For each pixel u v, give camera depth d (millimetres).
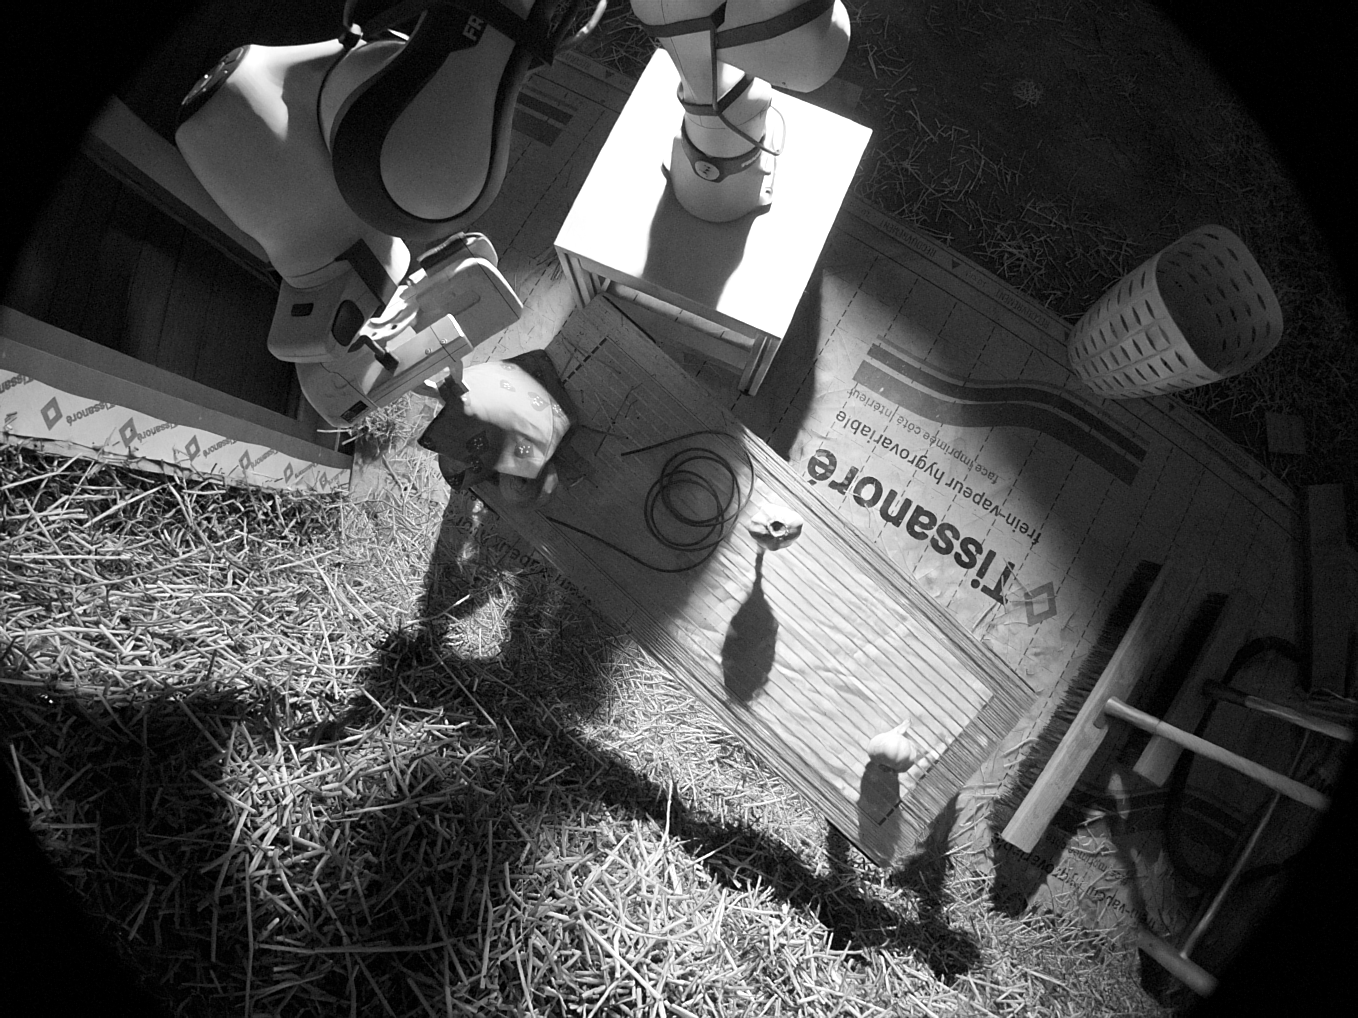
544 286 1305
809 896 908
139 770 468
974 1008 780
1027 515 1279
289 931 424
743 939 656
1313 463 1290
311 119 354
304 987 391
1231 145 1336
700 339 1154
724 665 766
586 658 1252
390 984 417
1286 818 1238
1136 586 1241
